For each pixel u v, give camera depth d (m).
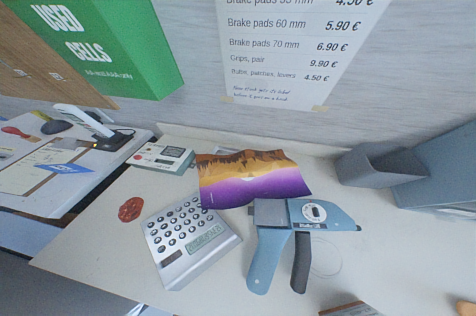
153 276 0.249
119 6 0.165
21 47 0.301
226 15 0.195
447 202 0.250
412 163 0.297
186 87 0.324
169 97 0.364
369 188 0.363
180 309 0.223
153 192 0.356
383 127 0.312
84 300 0.290
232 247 0.271
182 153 0.384
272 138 0.410
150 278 0.247
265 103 0.317
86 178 0.384
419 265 0.259
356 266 0.258
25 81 0.407
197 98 0.348
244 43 0.221
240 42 0.220
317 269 0.255
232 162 0.403
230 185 0.368
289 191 0.357
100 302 0.295
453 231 0.296
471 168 0.233
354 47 0.198
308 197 0.347
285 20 0.187
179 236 0.268
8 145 0.471
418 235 0.291
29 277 0.318
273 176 0.382
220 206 0.323
